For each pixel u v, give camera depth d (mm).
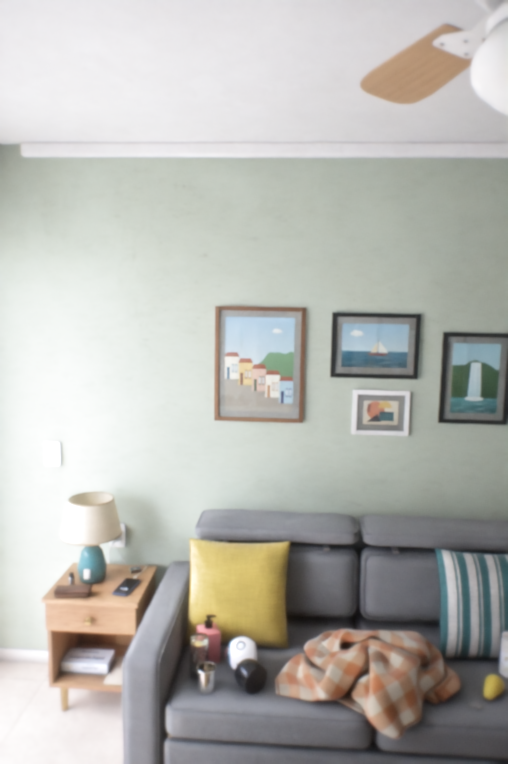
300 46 1648
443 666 2197
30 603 2994
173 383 2804
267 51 1684
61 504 2917
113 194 2713
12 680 2878
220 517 2630
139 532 2908
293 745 2075
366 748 2075
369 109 2157
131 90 2009
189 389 2802
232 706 2067
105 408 2841
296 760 2047
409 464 2776
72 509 2592
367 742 2024
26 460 2901
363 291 2692
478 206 2613
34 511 2931
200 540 2530
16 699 2741
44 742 2475
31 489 2918
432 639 2506
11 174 2732
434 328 2691
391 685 2008
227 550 2474
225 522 2585
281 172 2651
